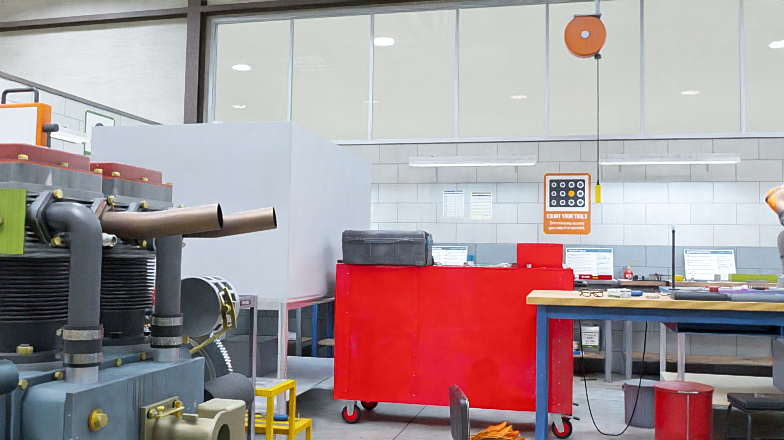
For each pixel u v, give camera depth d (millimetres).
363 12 7883
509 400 4422
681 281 6389
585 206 7096
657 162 6603
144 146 4385
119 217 1124
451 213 7402
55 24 8817
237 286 4210
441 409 5196
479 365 4475
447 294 4545
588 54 6020
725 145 6824
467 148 7400
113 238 1079
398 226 7526
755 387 4924
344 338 4685
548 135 7353
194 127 4321
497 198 7302
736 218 6768
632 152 7020
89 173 1151
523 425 4737
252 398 1422
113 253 1230
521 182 7255
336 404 5307
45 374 987
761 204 6723
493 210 7305
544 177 7203
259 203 4207
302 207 4380
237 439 1146
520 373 4415
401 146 7562
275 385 3389
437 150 7471
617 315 3577
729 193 6794
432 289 4568
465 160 7058
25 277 1039
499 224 7284
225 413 1092
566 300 3589
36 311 1047
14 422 929
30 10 8920
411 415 4986
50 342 1077
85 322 989
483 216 7324
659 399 3897
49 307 1060
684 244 6865
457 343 4514
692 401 3784
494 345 4460
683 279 6851
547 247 4508
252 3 8047
